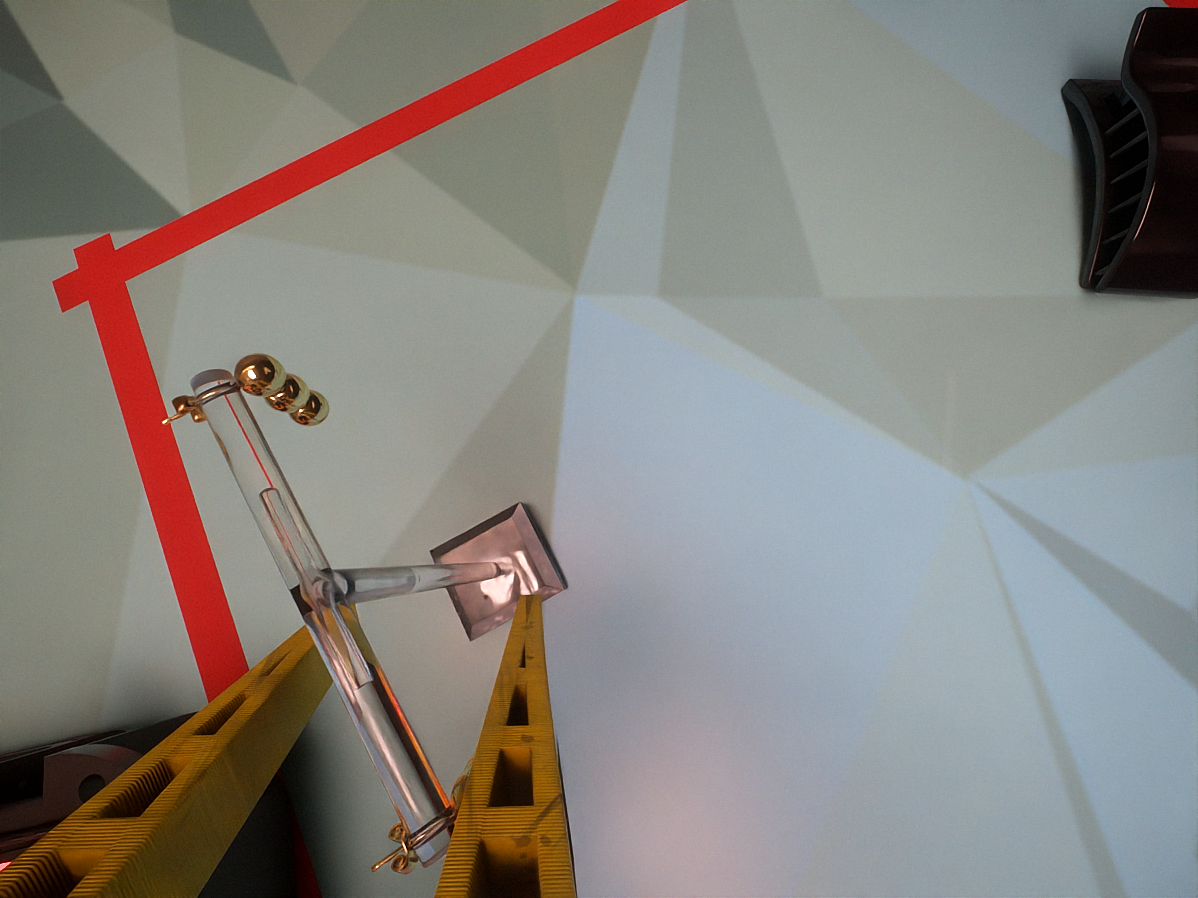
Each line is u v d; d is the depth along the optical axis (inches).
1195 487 7.99
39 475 9.04
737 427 8.56
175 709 8.10
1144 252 7.90
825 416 8.52
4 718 8.21
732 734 7.61
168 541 8.66
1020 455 8.23
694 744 7.61
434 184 9.85
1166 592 7.70
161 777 2.49
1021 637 7.68
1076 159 9.25
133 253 9.86
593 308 9.14
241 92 10.54
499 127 10.04
